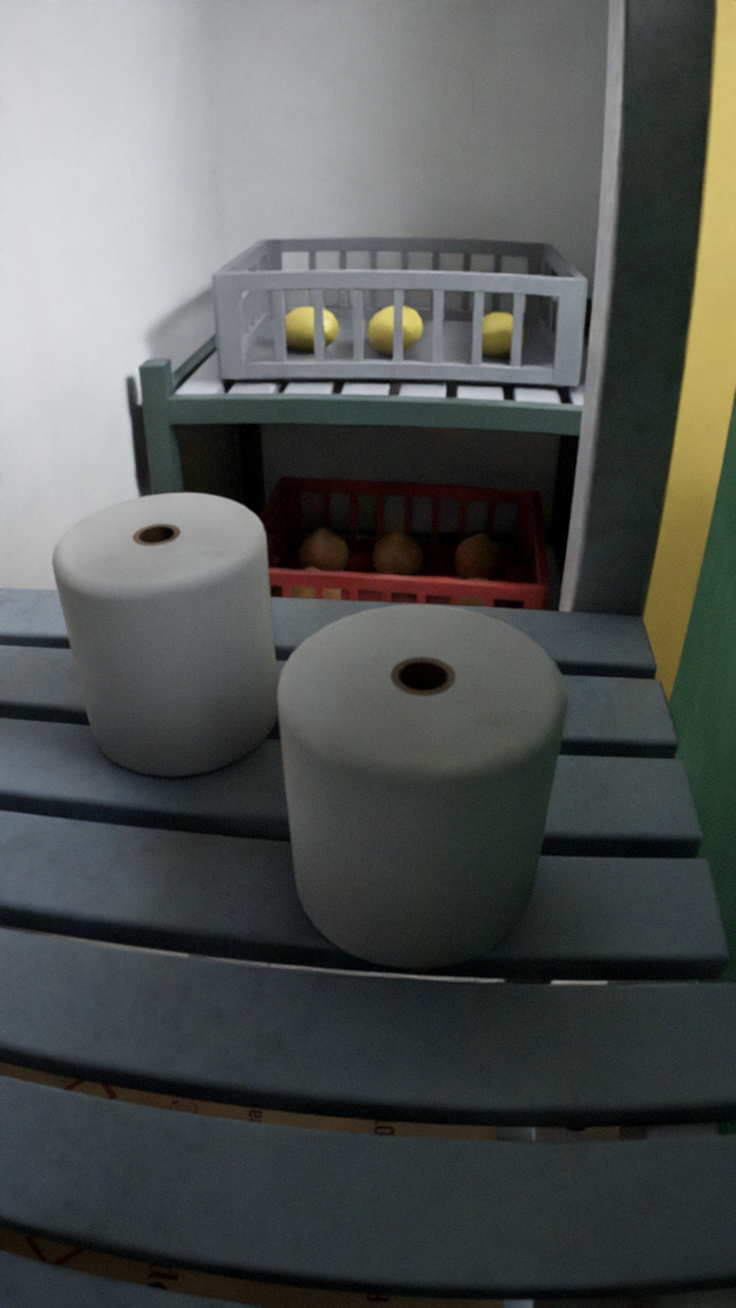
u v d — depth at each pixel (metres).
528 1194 0.171
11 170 0.569
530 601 1.047
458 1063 0.202
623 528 0.361
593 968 0.232
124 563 0.258
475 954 0.227
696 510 0.896
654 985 0.221
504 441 1.336
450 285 0.840
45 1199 0.165
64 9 0.582
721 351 0.789
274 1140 0.184
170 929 0.238
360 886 0.208
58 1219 0.161
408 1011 0.216
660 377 0.320
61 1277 0.149
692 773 0.571
